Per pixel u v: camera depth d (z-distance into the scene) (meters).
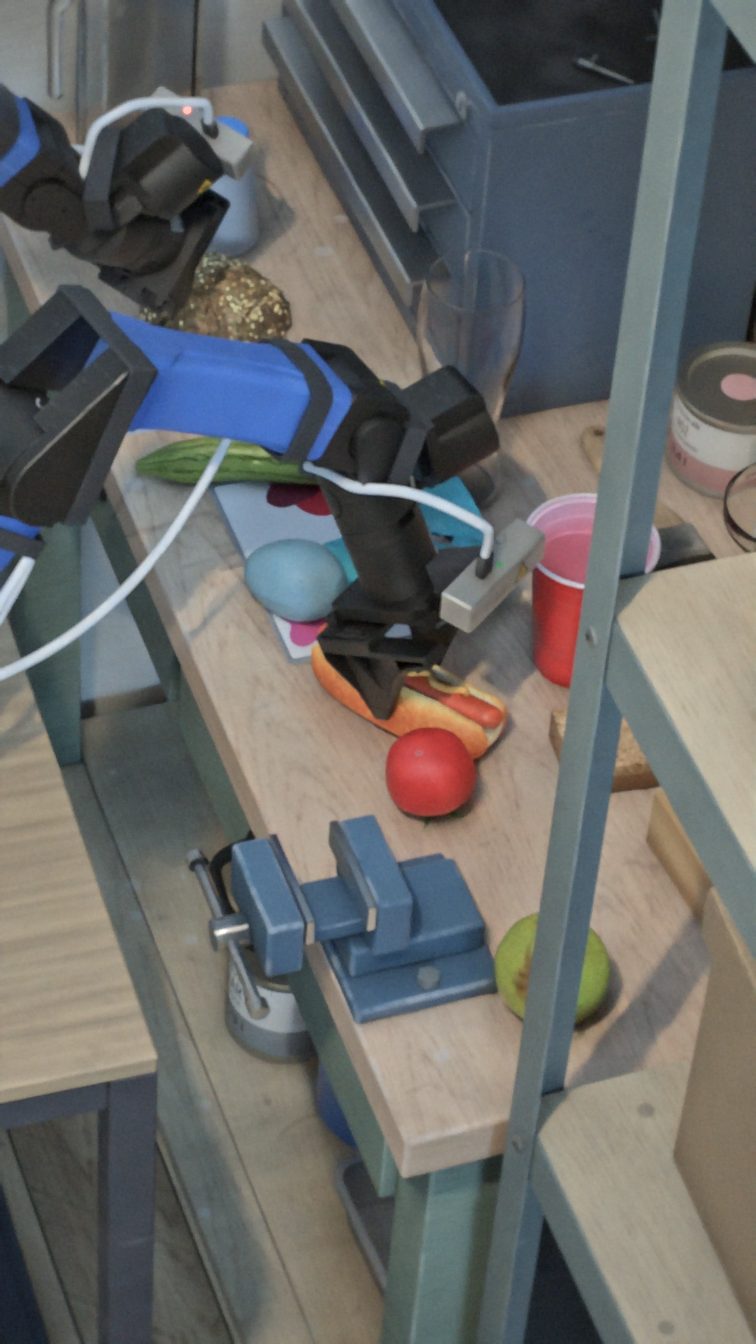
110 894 3.359
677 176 1.695
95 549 3.435
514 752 2.507
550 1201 2.161
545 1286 3.030
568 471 2.721
